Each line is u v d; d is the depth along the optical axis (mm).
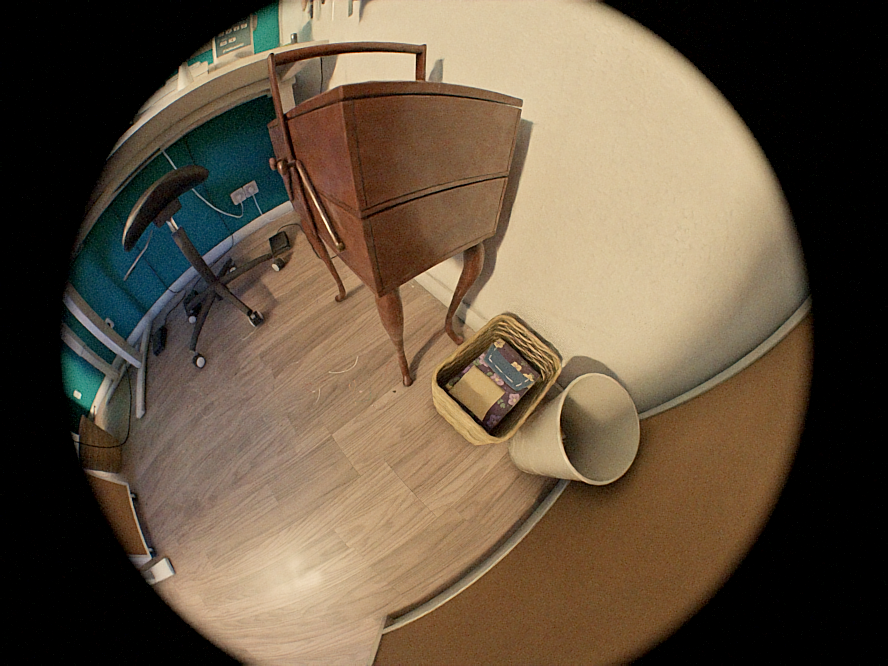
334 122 100
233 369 562
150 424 378
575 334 394
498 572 260
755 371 76
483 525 402
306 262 821
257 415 499
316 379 571
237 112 405
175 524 219
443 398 412
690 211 118
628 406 294
